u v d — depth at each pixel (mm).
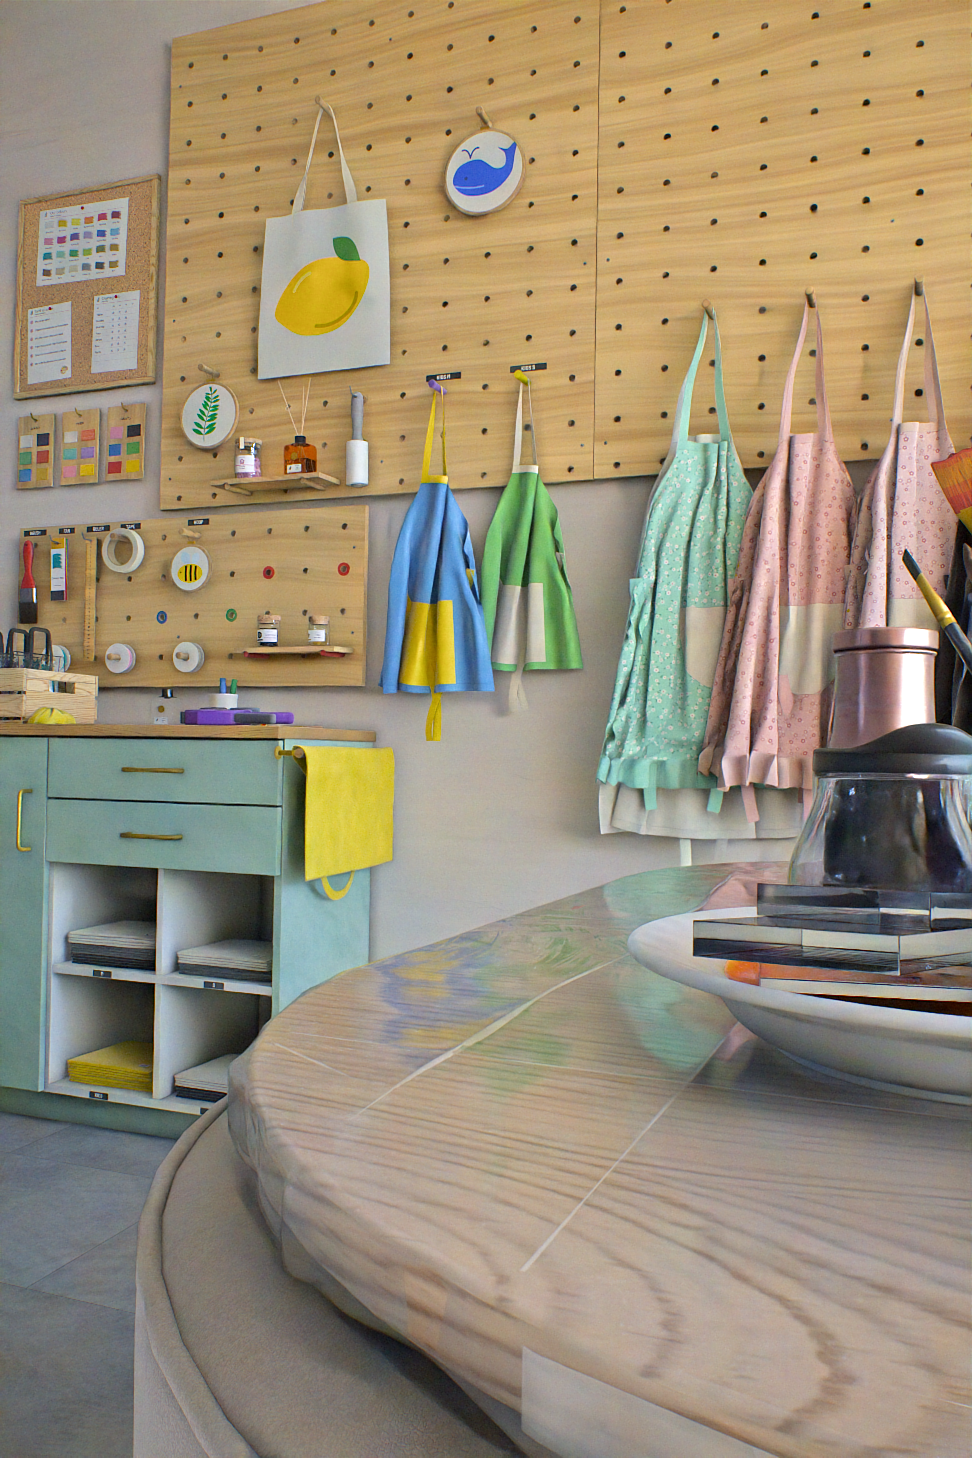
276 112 2871
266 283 2834
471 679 2608
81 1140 2471
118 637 2992
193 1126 404
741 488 2381
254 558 2854
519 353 2623
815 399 2388
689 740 2408
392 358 2736
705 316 2431
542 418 2598
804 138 2411
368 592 2782
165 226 3025
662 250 2512
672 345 2498
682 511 2395
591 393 2560
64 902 2593
